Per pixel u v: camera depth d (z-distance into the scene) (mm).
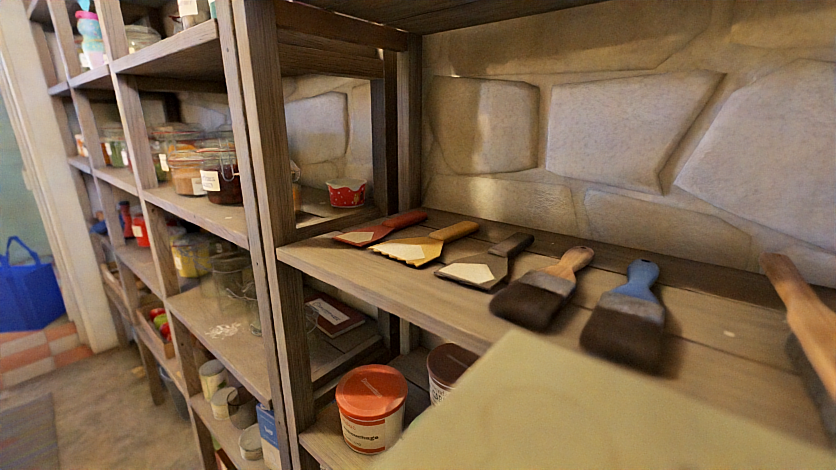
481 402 177
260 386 710
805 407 225
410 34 627
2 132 3200
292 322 551
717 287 386
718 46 417
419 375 741
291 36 552
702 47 426
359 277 409
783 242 418
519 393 183
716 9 412
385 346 876
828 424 213
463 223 568
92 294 2028
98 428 1589
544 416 169
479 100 620
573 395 182
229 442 1008
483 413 171
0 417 1640
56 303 2460
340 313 949
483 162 642
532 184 598
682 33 431
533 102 563
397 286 387
